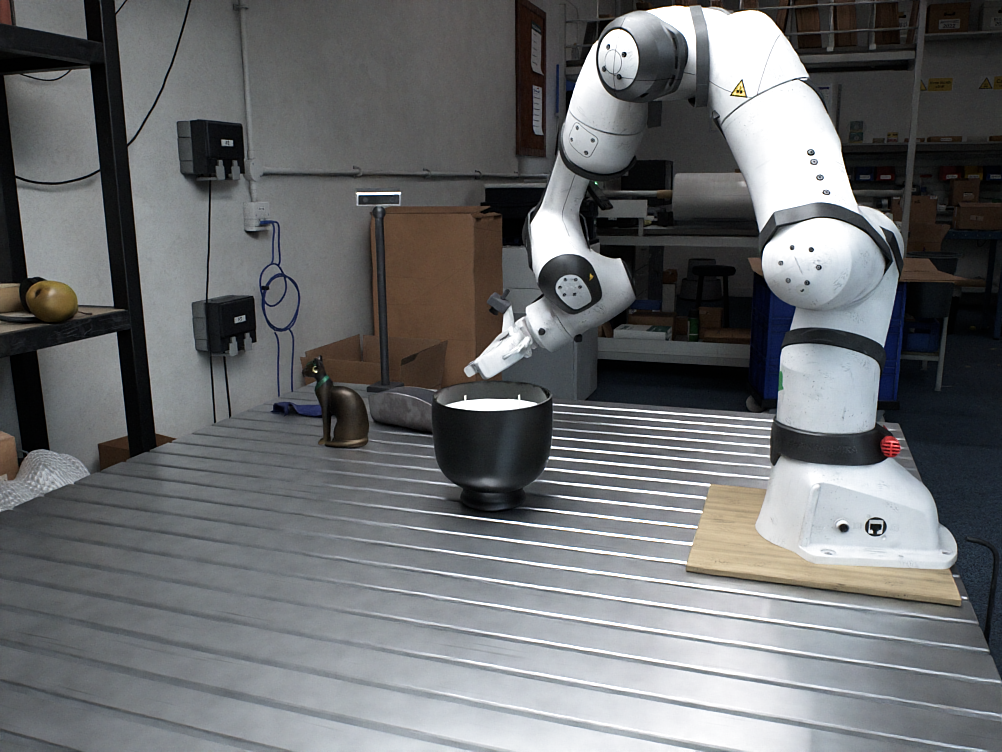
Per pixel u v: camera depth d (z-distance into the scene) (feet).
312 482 4.144
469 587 3.043
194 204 7.885
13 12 5.307
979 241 26.252
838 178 2.974
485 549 3.360
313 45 9.617
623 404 5.540
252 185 8.606
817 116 3.059
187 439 4.862
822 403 3.127
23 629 2.765
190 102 7.737
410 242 10.601
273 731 2.241
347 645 2.663
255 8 8.556
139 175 7.194
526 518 3.668
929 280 12.046
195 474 4.266
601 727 2.260
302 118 9.505
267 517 3.704
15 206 5.824
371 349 10.483
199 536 3.513
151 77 7.247
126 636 2.722
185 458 4.520
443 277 10.576
